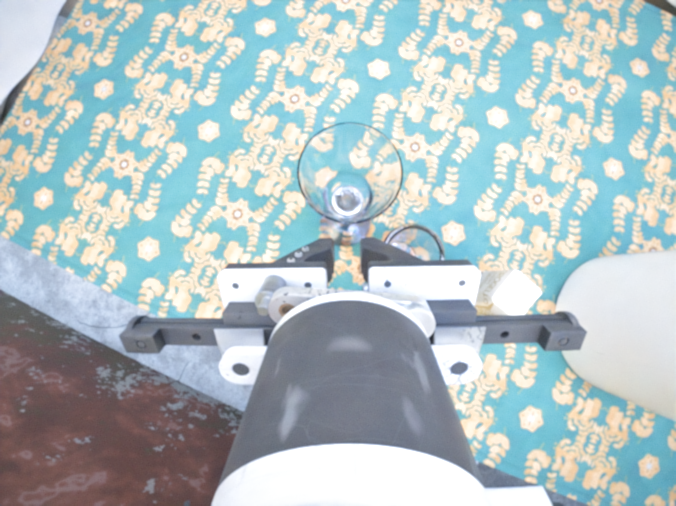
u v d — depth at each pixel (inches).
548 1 15.89
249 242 14.39
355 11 15.84
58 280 44.80
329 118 15.10
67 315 44.16
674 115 15.04
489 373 13.58
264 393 2.40
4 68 14.63
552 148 14.84
